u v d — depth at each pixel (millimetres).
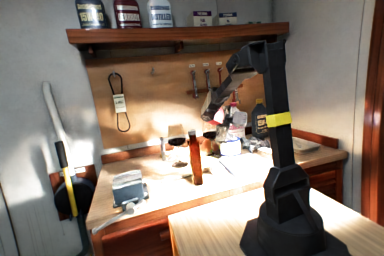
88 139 1136
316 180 961
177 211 795
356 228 522
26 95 1026
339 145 1068
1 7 957
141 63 1142
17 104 1022
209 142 1193
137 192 677
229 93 611
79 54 1062
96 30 903
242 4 1281
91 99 1109
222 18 1114
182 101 1246
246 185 874
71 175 1078
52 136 1084
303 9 1141
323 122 1128
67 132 1101
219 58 1275
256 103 1295
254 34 1131
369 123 919
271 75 414
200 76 1256
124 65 1118
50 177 1097
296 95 1267
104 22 970
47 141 1081
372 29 863
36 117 1051
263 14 1334
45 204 1126
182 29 1010
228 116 775
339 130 1054
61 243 1182
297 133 1232
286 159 438
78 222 1127
